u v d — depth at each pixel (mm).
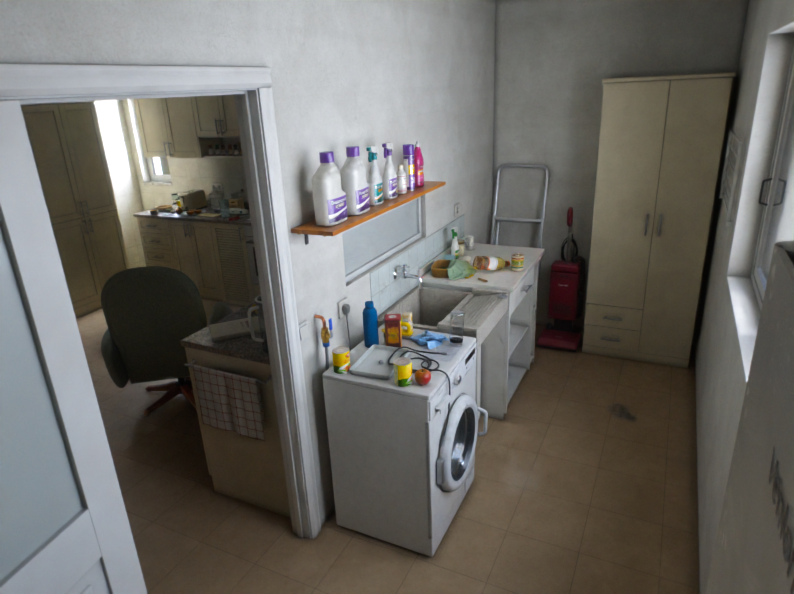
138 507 2970
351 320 2809
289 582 2466
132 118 6357
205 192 6212
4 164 1193
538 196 4584
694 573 2404
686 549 2528
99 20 1440
